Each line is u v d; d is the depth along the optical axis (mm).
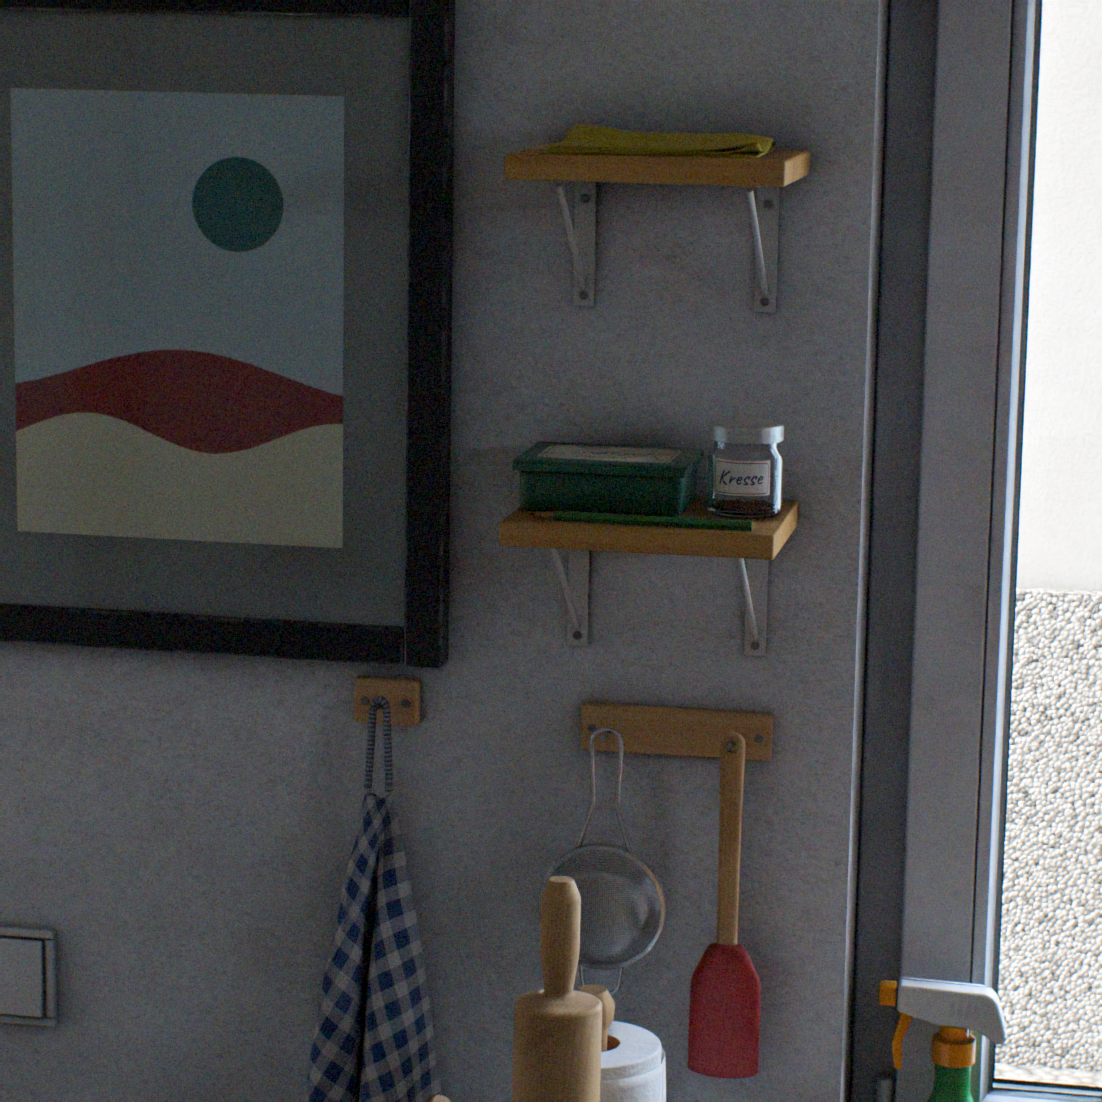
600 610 2291
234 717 2365
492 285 2263
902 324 2279
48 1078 2451
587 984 2346
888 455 2298
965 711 2301
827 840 2288
